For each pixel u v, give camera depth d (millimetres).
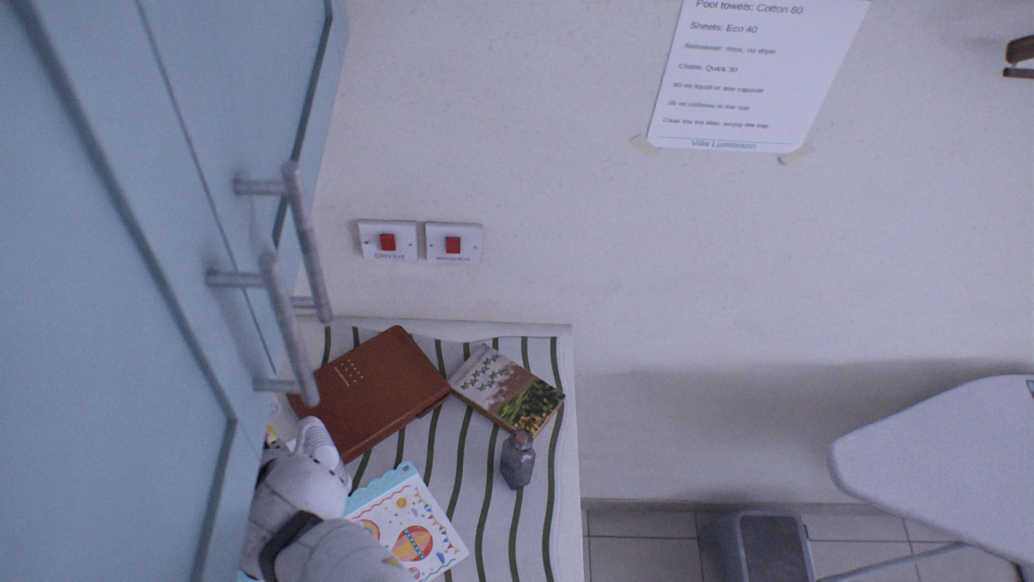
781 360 1480
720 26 874
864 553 2097
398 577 524
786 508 2113
